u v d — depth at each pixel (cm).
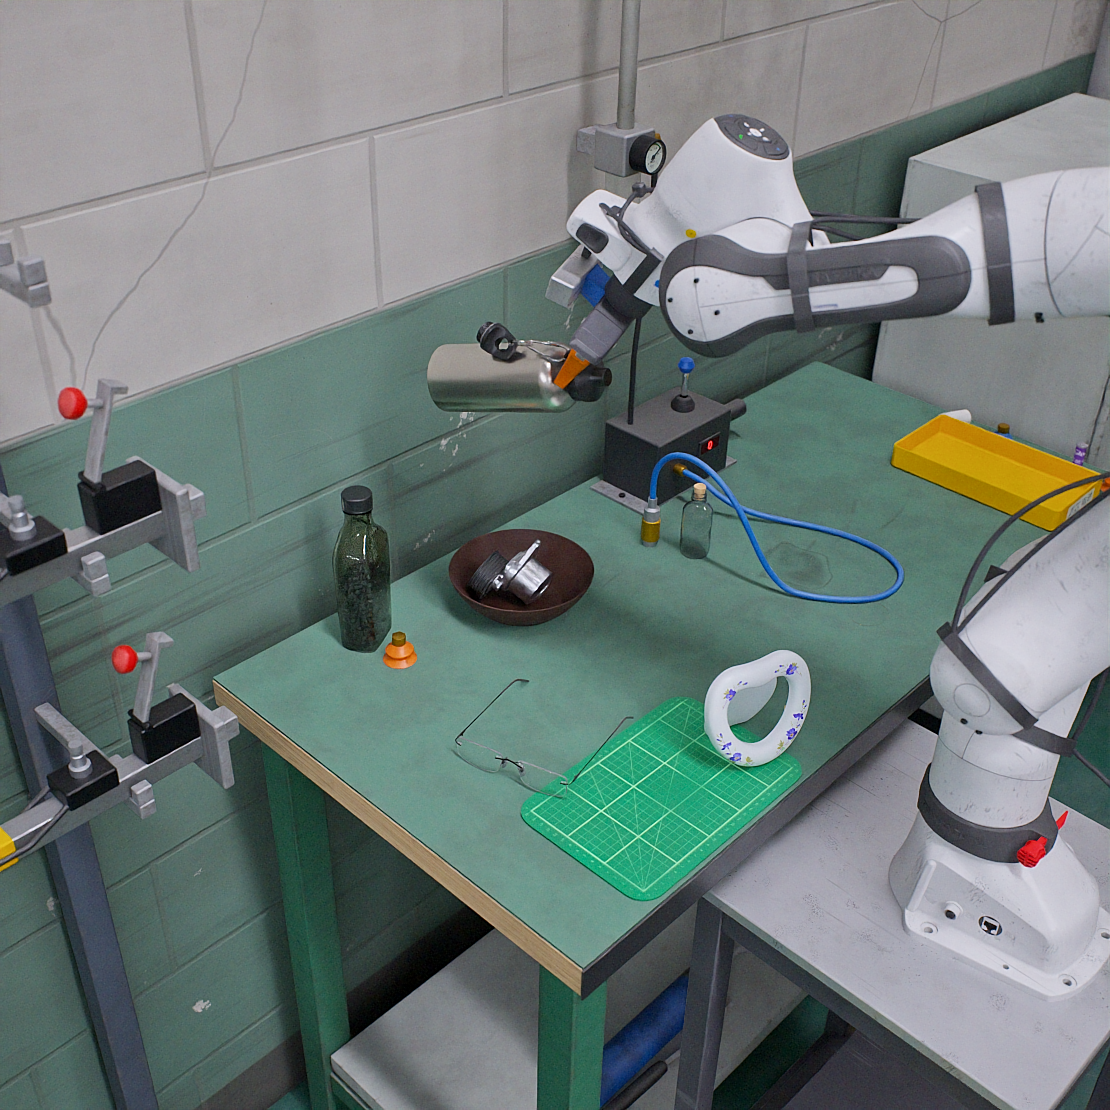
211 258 132.8
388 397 158.7
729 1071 187.0
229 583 152.1
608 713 147.9
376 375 155.8
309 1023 183.2
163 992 172.4
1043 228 96.7
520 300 168.8
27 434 125.8
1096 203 94.8
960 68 226.5
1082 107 247.7
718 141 111.4
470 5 143.8
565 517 181.6
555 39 155.0
